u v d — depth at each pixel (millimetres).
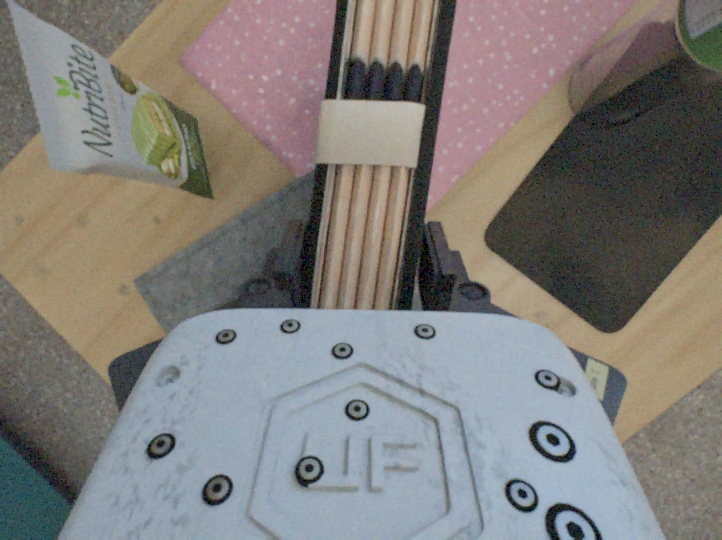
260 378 82
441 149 359
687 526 1336
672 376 371
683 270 361
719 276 360
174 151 293
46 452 1415
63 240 384
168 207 376
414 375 82
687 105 344
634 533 60
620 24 343
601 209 356
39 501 1273
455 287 130
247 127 365
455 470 66
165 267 378
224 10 356
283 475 66
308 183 364
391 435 71
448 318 97
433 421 75
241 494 63
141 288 381
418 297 370
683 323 366
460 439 71
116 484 66
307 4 351
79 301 390
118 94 232
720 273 360
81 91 205
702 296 363
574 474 66
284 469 67
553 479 66
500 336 92
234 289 377
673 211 353
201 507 62
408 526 60
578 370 86
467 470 67
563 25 344
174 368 87
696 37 214
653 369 371
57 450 1412
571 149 352
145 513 62
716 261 359
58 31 201
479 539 58
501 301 371
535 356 88
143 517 61
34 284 390
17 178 380
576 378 83
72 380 1383
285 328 93
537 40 347
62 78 198
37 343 1375
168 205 376
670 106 344
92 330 392
